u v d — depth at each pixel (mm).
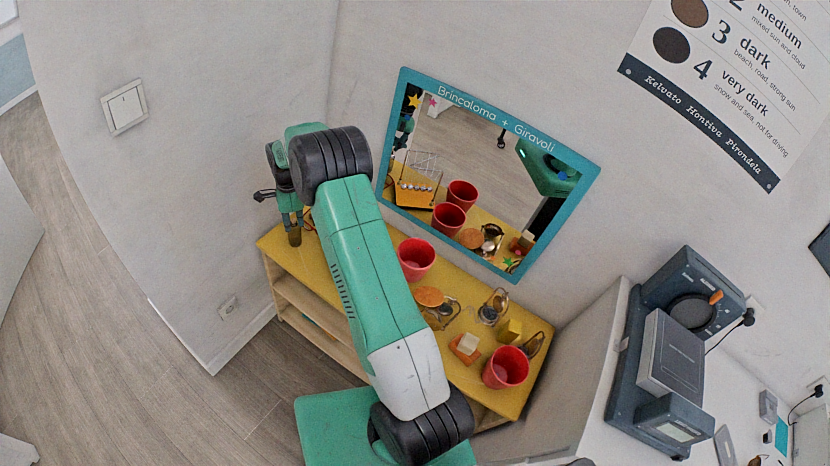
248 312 1187
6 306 855
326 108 951
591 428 475
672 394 402
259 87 680
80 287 1138
